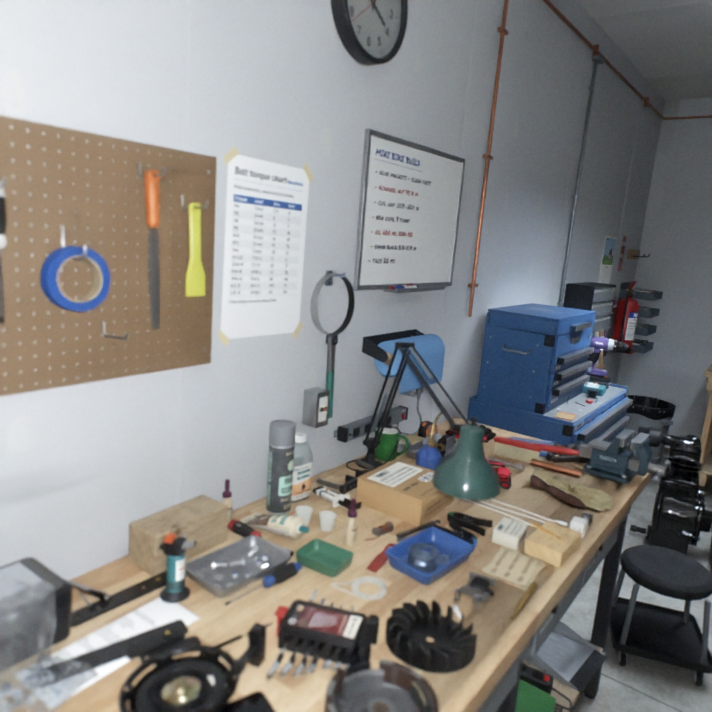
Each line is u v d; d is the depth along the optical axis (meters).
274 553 1.342
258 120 1.423
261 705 0.922
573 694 1.962
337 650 1.033
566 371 2.528
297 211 1.581
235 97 1.358
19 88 1.004
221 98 1.326
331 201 1.684
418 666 1.042
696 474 3.354
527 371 2.497
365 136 1.747
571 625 2.680
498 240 2.619
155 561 1.237
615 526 1.759
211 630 1.095
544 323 2.432
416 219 2.036
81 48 1.073
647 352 4.793
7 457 1.095
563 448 2.014
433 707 0.894
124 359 1.221
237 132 1.379
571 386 2.599
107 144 1.114
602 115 3.435
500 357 2.561
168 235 1.252
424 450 1.814
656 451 4.453
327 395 1.741
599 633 2.203
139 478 1.332
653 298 4.352
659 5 2.828
